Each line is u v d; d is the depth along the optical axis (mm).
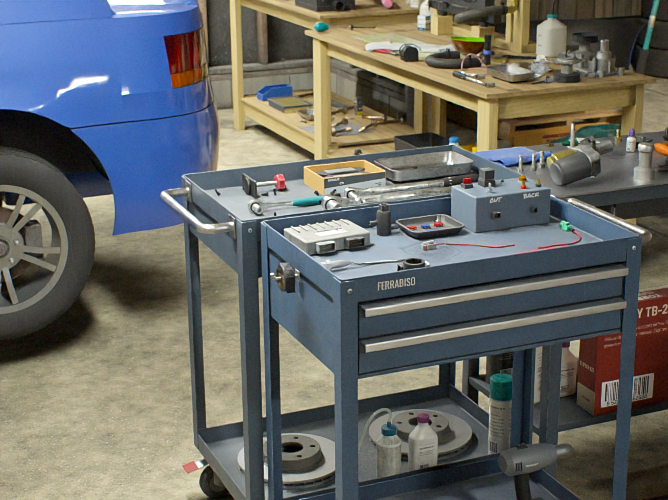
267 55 8643
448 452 3520
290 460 3415
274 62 8732
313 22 6773
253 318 3054
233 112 8521
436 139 6620
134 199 4455
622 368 2917
